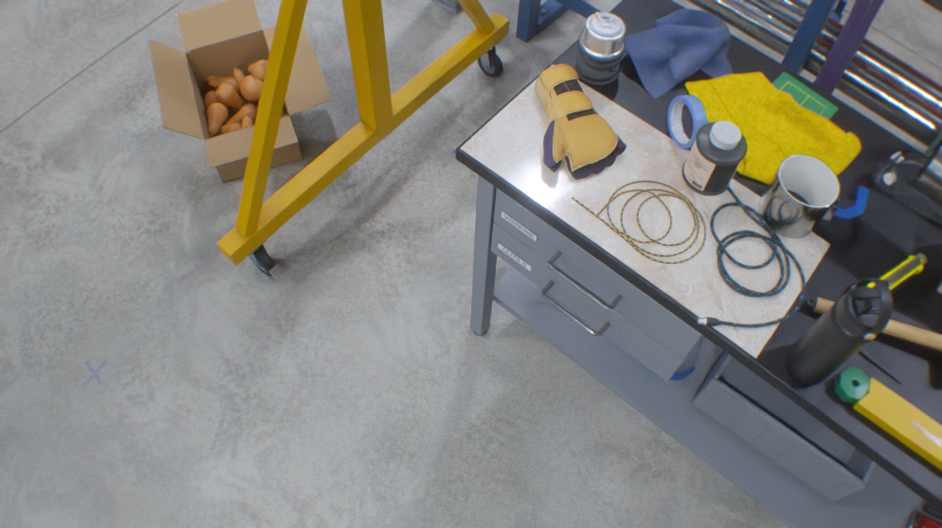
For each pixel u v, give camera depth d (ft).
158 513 5.803
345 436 6.157
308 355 6.509
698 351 5.855
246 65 7.835
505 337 6.615
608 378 5.740
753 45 8.478
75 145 7.646
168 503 5.846
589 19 4.371
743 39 8.523
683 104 4.335
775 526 5.794
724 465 5.400
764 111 4.509
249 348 6.533
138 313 6.684
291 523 5.796
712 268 3.969
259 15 8.609
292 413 6.247
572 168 4.208
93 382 6.345
